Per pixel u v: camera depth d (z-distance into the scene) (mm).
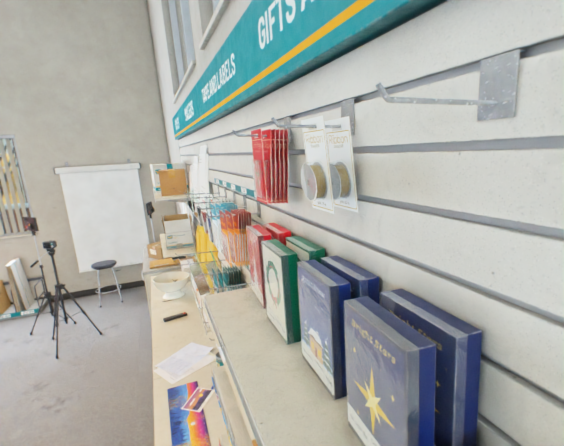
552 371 337
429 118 435
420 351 367
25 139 5145
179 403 1840
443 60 404
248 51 959
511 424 388
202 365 2155
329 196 584
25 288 5307
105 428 2932
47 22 4992
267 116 987
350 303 478
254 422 549
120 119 5507
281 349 736
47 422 3045
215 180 1916
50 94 5150
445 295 450
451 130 406
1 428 3010
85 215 5512
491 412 410
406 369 368
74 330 4649
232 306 955
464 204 403
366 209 589
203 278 1710
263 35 836
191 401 1843
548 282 329
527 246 342
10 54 4916
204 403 1822
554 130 307
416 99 317
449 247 433
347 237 680
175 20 3459
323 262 671
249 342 771
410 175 479
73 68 5188
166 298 3177
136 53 5424
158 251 4368
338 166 601
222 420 1709
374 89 527
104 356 3991
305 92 743
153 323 2739
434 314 435
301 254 772
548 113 309
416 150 478
